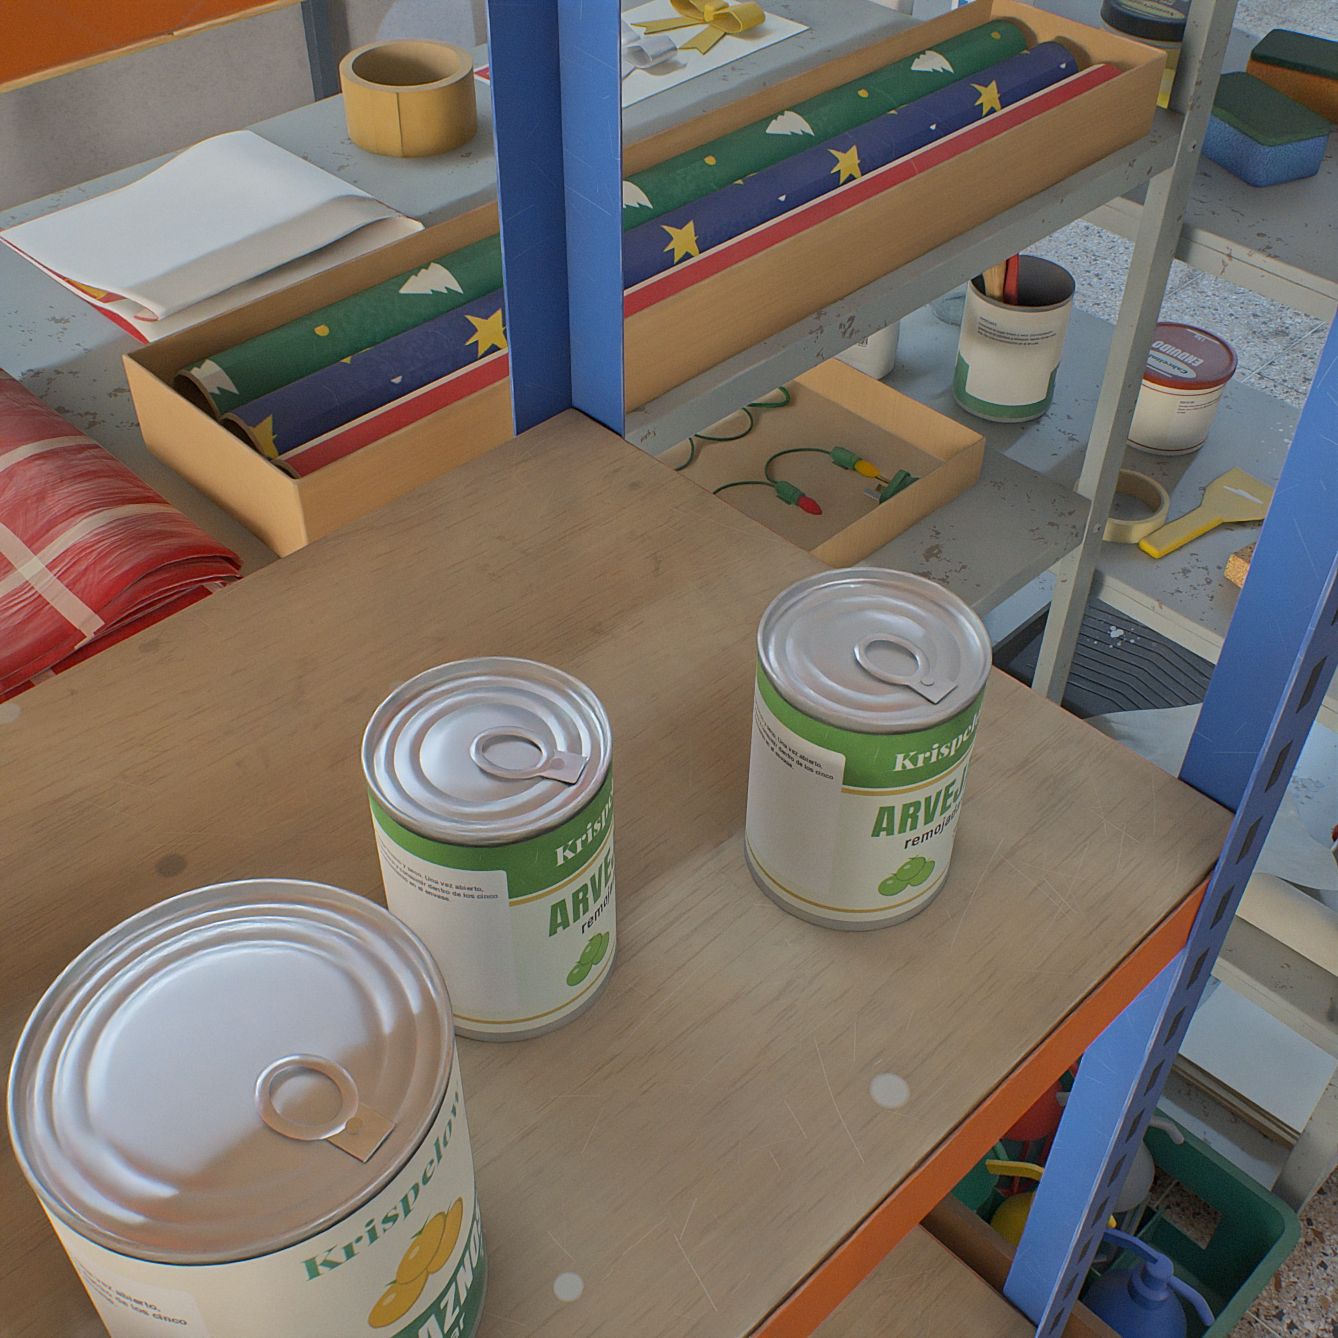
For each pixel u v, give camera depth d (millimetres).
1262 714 549
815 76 1095
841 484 1436
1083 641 1946
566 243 709
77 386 900
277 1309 349
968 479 1429
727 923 538
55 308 961
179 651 634
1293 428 1693
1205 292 3557
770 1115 485
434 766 458
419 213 1056
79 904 541
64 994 378
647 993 517
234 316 850
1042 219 1078
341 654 634
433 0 3640
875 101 1088
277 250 961
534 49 640
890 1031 508
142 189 1067
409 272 899
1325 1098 1633
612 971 522
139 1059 365
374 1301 367
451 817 445
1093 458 1407
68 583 742
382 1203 346
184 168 1077
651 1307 441
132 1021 372
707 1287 445
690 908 543
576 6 629
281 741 598
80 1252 345
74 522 769
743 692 621
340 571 671
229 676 624
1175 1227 1852
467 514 701
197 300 923
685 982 520
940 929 538
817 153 1016
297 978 382
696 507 707
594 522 698
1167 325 1664
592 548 685
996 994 519
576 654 636
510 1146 476
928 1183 488
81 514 773
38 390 896
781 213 987
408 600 658
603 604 658
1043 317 1608
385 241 1022
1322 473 487
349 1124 352
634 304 880
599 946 500
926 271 1009
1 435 831
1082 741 604
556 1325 437
